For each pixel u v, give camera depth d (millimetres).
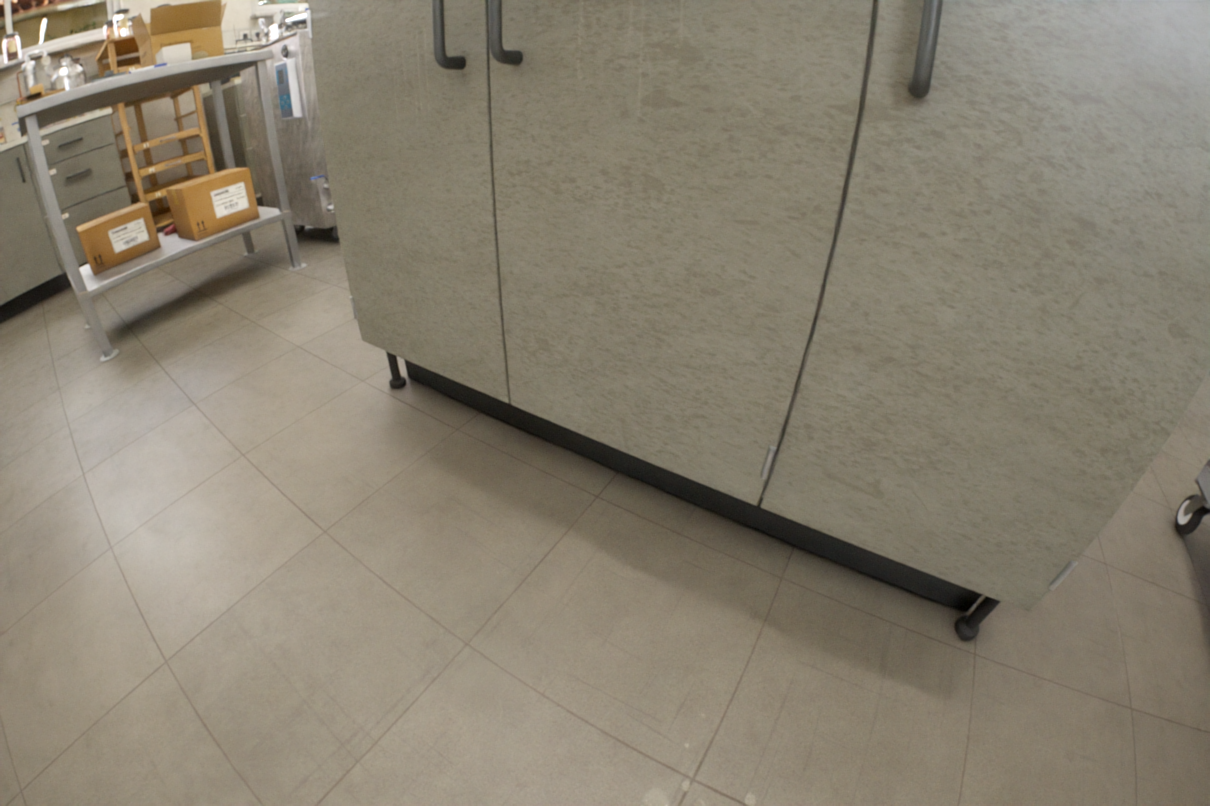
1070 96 245
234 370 1128
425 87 574
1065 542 411
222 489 785
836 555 703
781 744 491
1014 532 446
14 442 823
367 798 421
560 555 725
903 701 518
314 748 457
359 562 690
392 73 588
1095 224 279
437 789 441
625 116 468
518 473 867
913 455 481
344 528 741
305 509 766
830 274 443
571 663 583
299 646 564
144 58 1117
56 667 436
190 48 1177
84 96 823
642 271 556
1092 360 327
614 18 414
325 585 649
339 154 734
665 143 463
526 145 547
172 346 1243
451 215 669
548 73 482
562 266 613
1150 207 241
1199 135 185
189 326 1356
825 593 667
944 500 482
